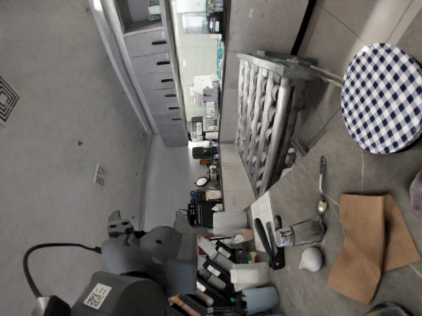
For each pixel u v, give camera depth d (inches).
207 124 144.15
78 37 53.63
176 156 161.69
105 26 64.76
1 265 15.14
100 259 68.15
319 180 10.90
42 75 37.07
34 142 36.60
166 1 61.27
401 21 15.15
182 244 3.94
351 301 5.77
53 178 46.20
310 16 48.21
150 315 2.02
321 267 9.86
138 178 142.31
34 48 29.67
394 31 17.88
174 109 118.96
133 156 134.19
